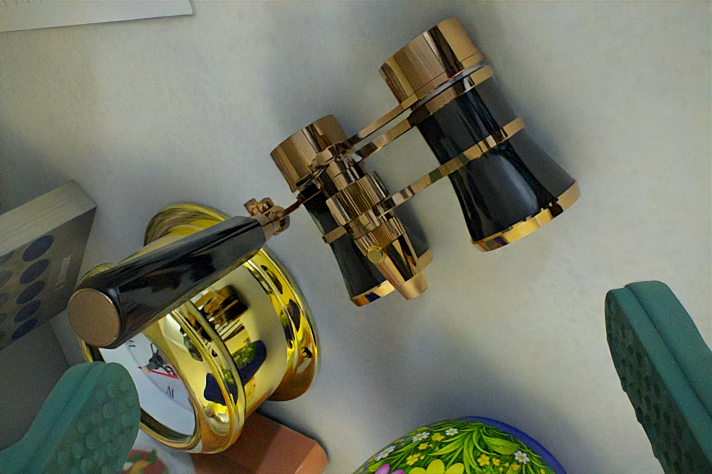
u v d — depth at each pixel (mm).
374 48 213
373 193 187
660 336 110
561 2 172
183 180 310
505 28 184
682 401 97
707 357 102
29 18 317
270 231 236
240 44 247
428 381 277
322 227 227
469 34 182
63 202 362
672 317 113
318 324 303
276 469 339
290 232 283
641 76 169
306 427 354
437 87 175
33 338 498
